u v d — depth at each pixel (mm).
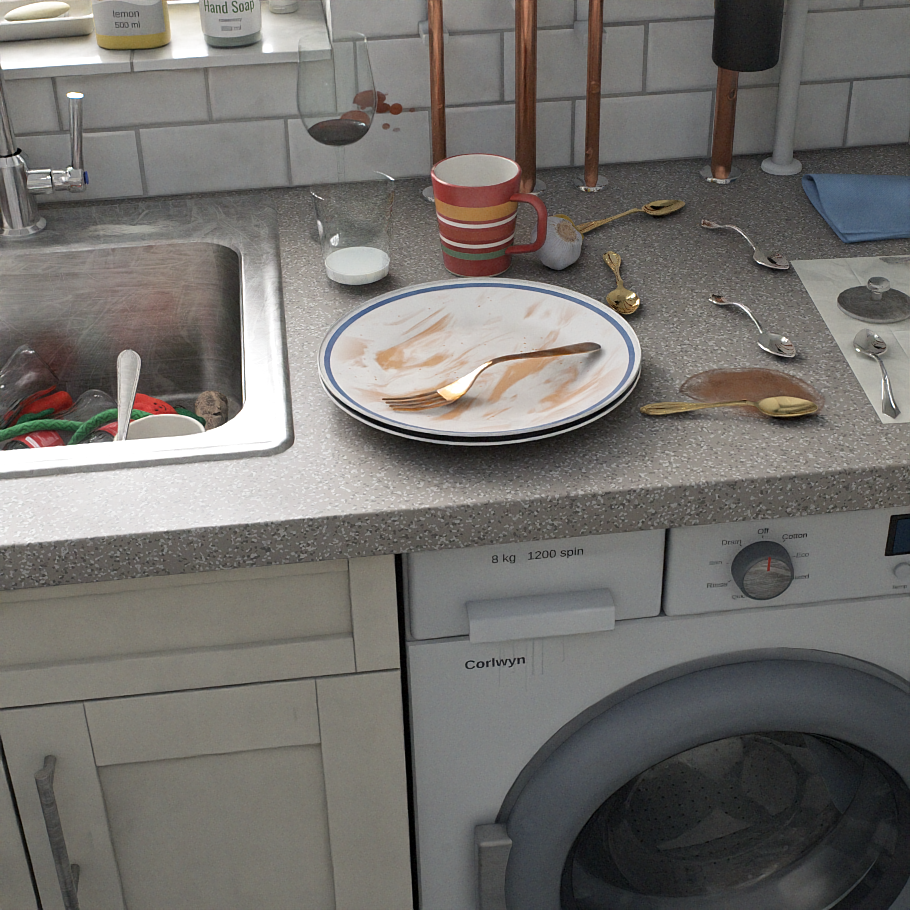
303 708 1275
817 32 1624
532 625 1258
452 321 1344
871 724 1346
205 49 1556
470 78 1602
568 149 1659
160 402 1484
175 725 1267
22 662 1222
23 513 1139
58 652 1221
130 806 1319
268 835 1358
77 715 1248
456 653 1303
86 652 1225
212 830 1346
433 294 1363
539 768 1374
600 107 1638
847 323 1359
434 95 1549
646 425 1223
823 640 1348
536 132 1644
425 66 1589
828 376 1282
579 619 1261
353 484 1162
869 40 1636
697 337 1344
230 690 1255
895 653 1368
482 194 1391
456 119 1624
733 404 1227
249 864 1374
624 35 1600
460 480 1163
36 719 1245
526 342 1314
